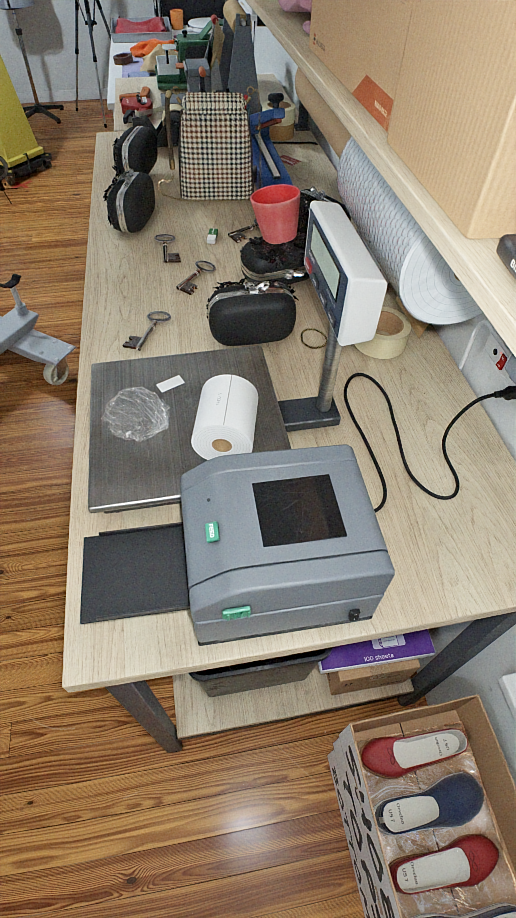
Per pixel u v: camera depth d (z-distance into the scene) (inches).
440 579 28.95
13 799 49.60
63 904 44.64
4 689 56.04
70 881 45.74
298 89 42.63
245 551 22.35
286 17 34.37
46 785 50.51
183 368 35.92
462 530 30.98
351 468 25.58
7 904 44.39
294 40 30.37
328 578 21.83
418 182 18.25
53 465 75.41
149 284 45.75
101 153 63.28
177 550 27.01
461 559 29.77
